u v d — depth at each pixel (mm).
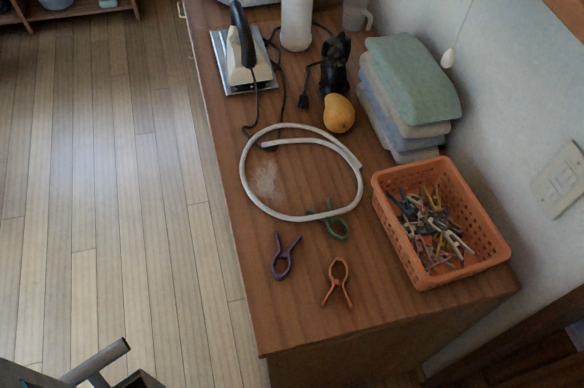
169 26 2361
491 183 825
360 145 965
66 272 1589
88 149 1896
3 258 1614
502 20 706
